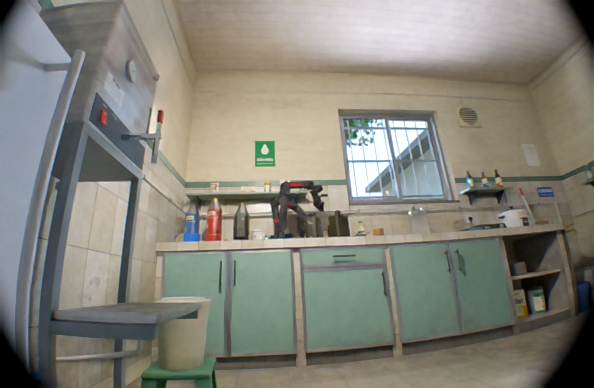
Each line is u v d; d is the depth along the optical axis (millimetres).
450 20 2633
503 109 3388
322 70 3310
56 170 876
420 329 1891
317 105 3168
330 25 2701
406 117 3340
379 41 2909
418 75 3418
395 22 2673
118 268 1420
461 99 3360
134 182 979
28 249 217
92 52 739
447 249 2101
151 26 1875
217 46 2885
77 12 792
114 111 812
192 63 3033
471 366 1441
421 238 2099
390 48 3006
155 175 1981
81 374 1007
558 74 3057
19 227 250
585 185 2767
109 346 1260
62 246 571
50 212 938
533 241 2499
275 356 1801
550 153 3225
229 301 1867
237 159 2868
